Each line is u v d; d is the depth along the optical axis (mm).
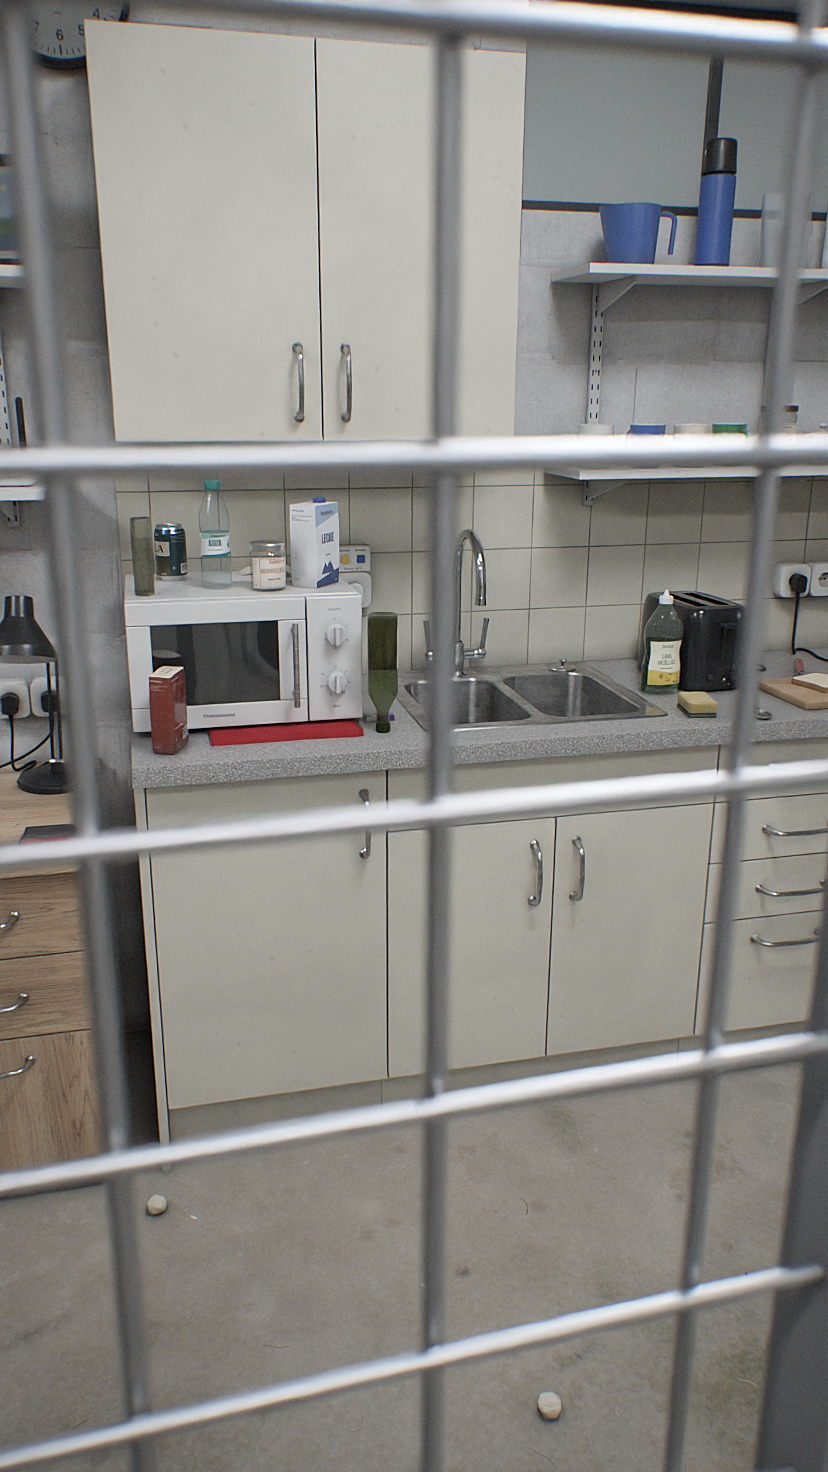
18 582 2460
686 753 2336
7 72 123
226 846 153
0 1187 158
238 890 2185
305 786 2155
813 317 2717
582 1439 1750
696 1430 1766
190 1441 1744
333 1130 170
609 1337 1936
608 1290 2036
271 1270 2078
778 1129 2479
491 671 2714
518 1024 2436
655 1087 2624
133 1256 172
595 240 2540
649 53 138
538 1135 2454
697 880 2437
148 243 2034
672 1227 2189
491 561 2698
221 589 2259
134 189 2004
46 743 2578
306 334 2145
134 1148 2408
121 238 2022
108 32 1925
